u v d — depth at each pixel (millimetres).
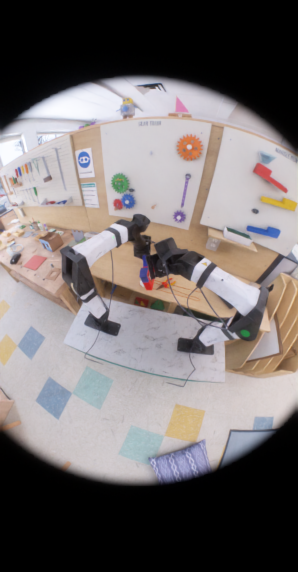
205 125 336
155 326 663
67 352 1141
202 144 407
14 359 998
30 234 1213
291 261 683
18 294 1561
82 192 860
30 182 875
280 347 555
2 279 1744
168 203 703
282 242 534
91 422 748
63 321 1358
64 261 331
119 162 604
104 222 1019
